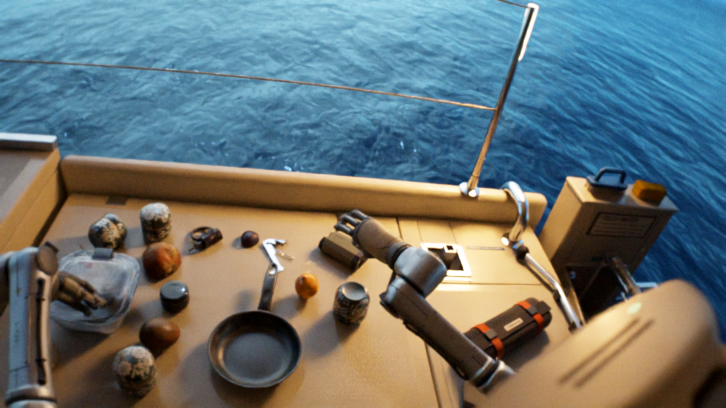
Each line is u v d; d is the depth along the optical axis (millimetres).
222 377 882
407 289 869
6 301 622
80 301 792
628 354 182
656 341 184
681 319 197
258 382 925
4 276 600
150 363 828
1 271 599
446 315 1176
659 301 227
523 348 1123
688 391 151
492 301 1242
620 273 1384
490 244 1443
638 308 227
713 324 186
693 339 175
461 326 1153
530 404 167
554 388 173
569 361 193
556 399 165
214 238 1211
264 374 945
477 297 1245
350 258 1231
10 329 558
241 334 1015
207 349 927
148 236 1171
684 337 179
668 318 203
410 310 861
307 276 1105
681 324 192
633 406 145
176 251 1122
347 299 1052
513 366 1073
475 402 950
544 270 1336
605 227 1405
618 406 147
